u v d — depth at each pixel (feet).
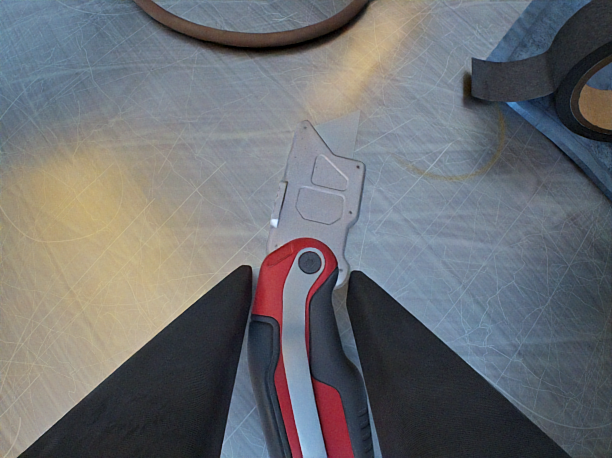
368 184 0.441
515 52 0.533
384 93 0.489
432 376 0.206
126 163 0.420
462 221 0.437
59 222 0.388
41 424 0.314
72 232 0.386
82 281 0.370
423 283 0.407
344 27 0.524
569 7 0.612
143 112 0.444
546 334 0.400
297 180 0.385
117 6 0.504
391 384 0.208
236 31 0.502
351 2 0.512
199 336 0.232
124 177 0.414
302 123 0.409
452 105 0.495
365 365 0.269
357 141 0.459
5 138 0.415
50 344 0.344
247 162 0.435
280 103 0.467
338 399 0.297
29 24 0.482
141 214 0.402
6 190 0.392
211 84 0.467
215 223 0.407
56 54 0.465
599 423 0.367
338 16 0.498
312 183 0.386
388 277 0.406
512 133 0.492
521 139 0.491
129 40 0.482
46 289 0.362
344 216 0.378
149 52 0.477
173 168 0.423
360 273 0.358
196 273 0.387
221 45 0.491
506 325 0.400
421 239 0.424
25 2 0.499
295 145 0.399
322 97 0.476
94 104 0.442
